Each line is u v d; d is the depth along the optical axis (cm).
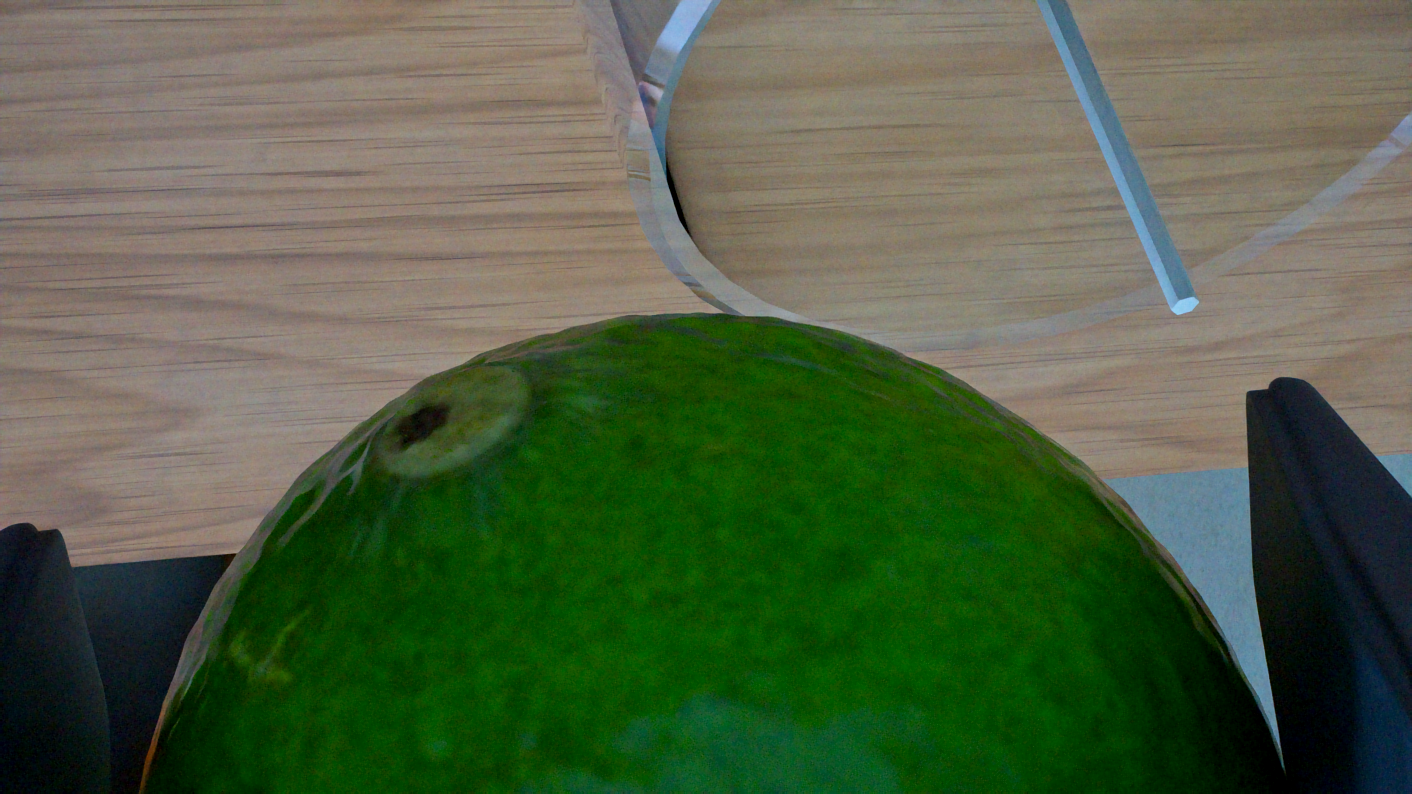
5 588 12.9
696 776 11.4
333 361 37.3
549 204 35.7
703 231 23.0
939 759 11.6
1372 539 11.8
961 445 12.6
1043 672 11.9
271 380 37.3
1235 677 13.1
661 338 13.2
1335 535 11.9
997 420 13.2
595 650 11.6
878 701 11.6
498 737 11.6
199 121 32.7
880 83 35.4
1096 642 12.2
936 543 12.1
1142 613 12.6
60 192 33.1
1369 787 11.5
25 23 30.7
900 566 12.0
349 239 35.3
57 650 13.2
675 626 11.7
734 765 11.4
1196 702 12.5
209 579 190.4
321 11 31.7
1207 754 12.5
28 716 12.6
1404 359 44.8
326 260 35.5
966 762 11.6
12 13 30.5
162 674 199.3
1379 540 11.7
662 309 38.3
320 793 11.9
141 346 36.0
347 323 36.7
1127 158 21.4
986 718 11.7
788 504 12.1
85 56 31.3
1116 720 12.1
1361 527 11.8
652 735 11.4
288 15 31.6
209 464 38.6
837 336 13.5
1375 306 43.2
